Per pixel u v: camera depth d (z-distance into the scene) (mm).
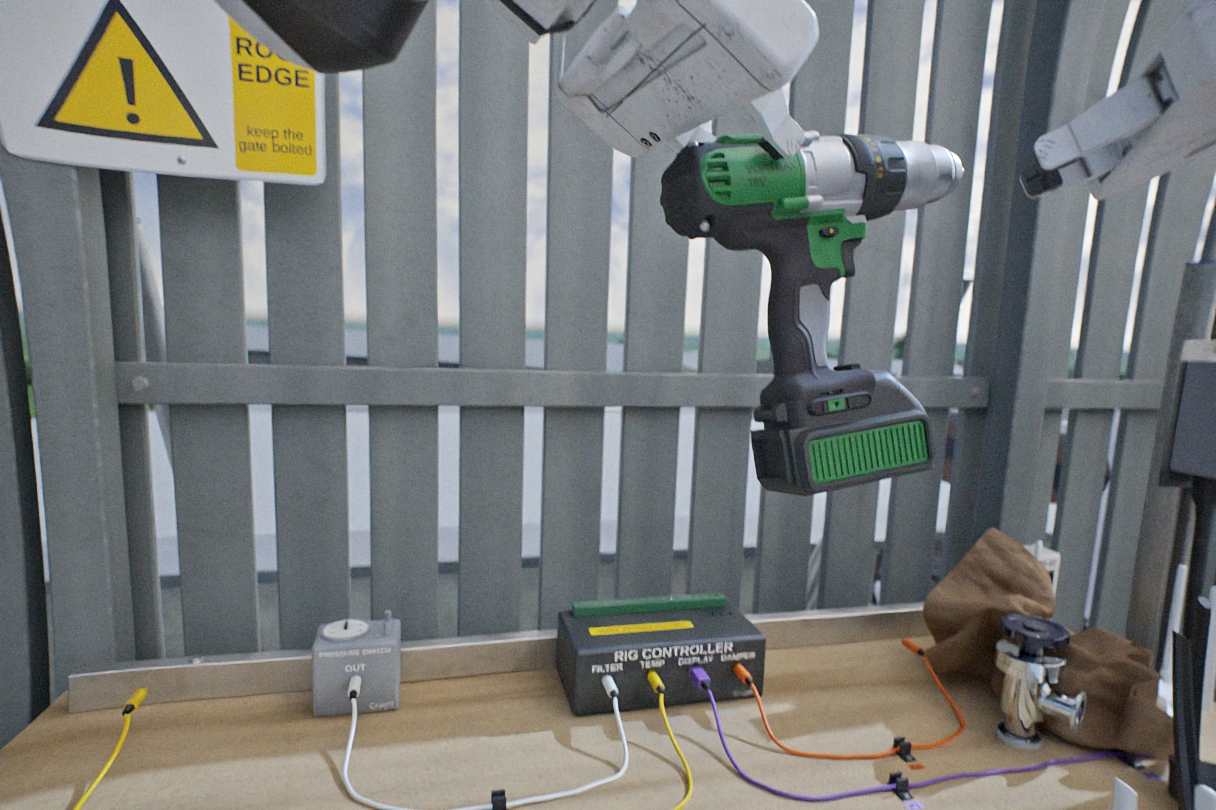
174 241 883
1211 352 953
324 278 933
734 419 1111
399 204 942
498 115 955
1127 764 715
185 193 878
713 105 399
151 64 771
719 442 1111
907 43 1085
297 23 274
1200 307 957
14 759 674
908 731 755
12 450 811
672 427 1088
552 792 639
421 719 746
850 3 1052
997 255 1184
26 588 838
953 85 1115
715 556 1141
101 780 637
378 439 982
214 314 907
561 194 991
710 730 745
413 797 625
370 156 924
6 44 746
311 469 966
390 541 1008
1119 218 1234
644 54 399
